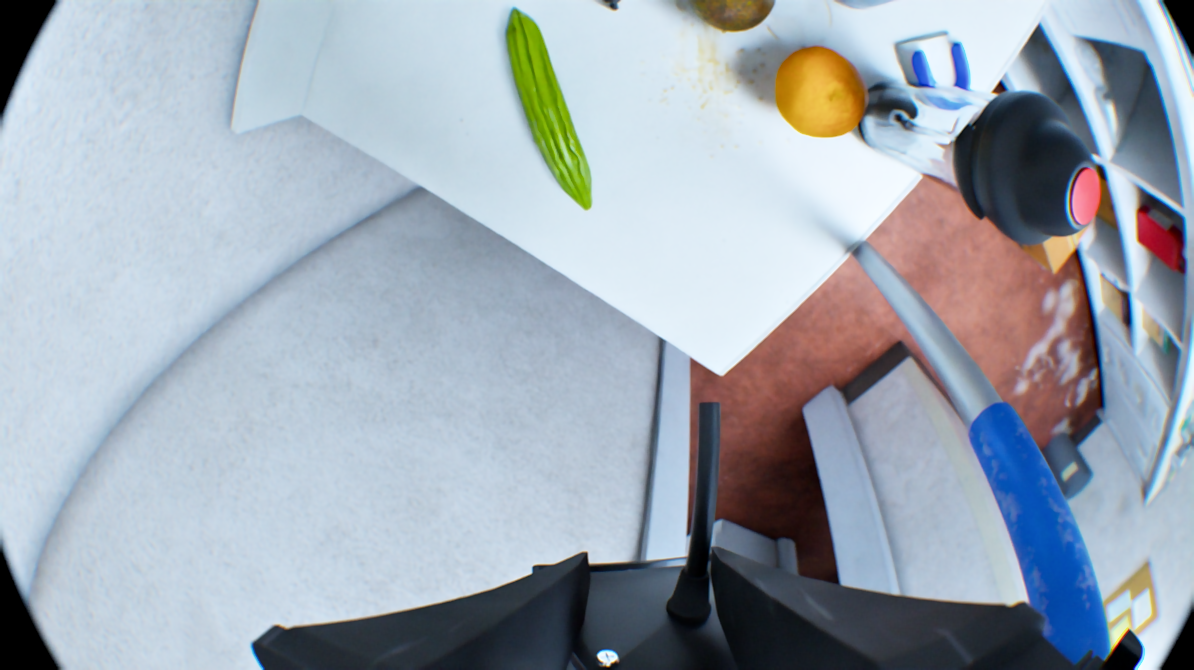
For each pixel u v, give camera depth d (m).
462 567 0.400
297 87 0.294
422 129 0.338
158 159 0.172
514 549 0.453
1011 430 0.104
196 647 0.144
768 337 1.449
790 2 0.228
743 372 1.560
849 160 0.294
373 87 0.314
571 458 0.606
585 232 0.380
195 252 0.285
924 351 0.192
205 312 0.344
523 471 0.542
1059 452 1.370
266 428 0.356
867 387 1.396
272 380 0.395
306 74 0.294
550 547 0.482
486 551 0.431
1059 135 0.080
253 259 0.408
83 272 0.119
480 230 0.882
